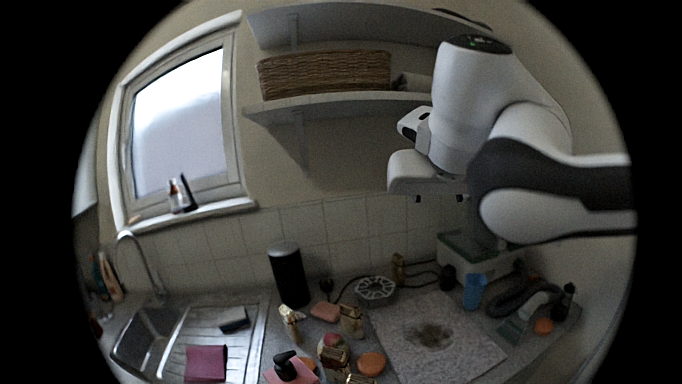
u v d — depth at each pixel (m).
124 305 0.572
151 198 0.701
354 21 0.447
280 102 0.406
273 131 0.650
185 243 0.690
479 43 0.120
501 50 0.111
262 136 0.648
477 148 0.221
